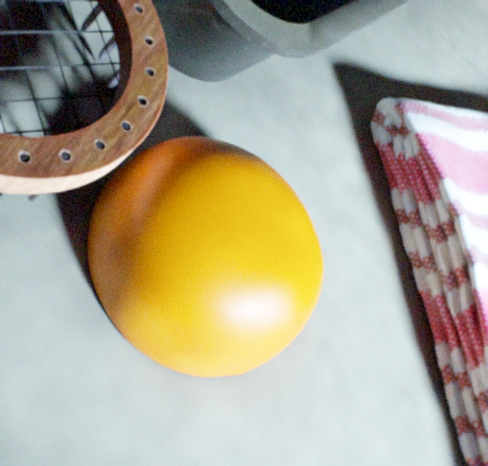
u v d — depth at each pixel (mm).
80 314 200
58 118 218
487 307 265
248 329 200
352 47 318
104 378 197
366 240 277
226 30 218
